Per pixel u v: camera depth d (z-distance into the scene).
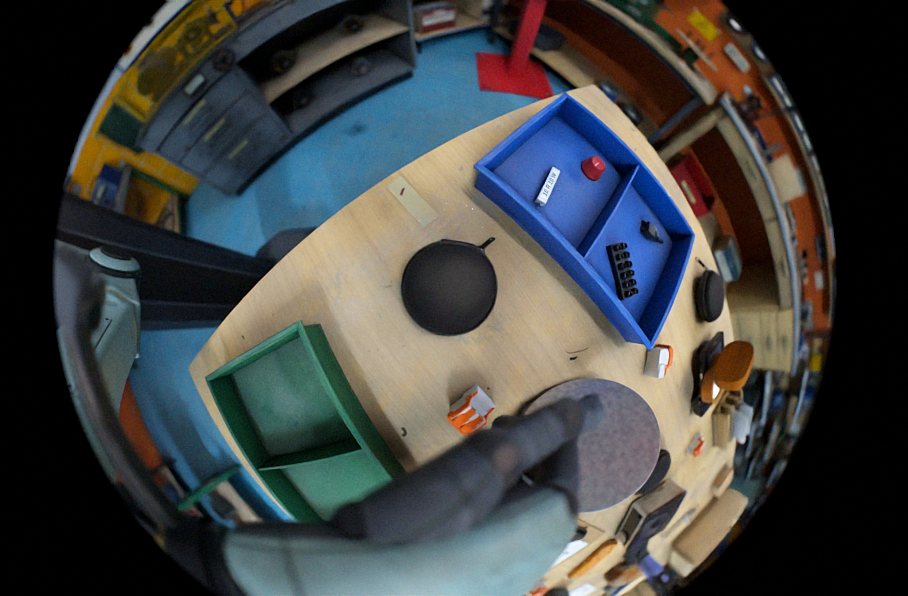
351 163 1.122
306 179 1.113
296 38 0.778
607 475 0.103
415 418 0.200
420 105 1.172
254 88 0.605
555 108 0.204
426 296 0.179
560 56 1.078
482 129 0.234
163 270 0.289
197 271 0.411
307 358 0.201
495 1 0.856
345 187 1.106
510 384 0.205
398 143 1.137
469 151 0.230
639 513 0.147
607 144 0.213
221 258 0.509
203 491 0.466
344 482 0.184
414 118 1.159
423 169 0.227
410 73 1.161
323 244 0.217
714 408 0.193
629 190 0.226
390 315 0.211
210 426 0.919
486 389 0.204
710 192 0.816
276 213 1.090
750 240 0.687
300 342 0.202
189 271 0.381
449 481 0.056
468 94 1.188
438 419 0.200
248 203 1.098
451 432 0.199
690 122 0.764
